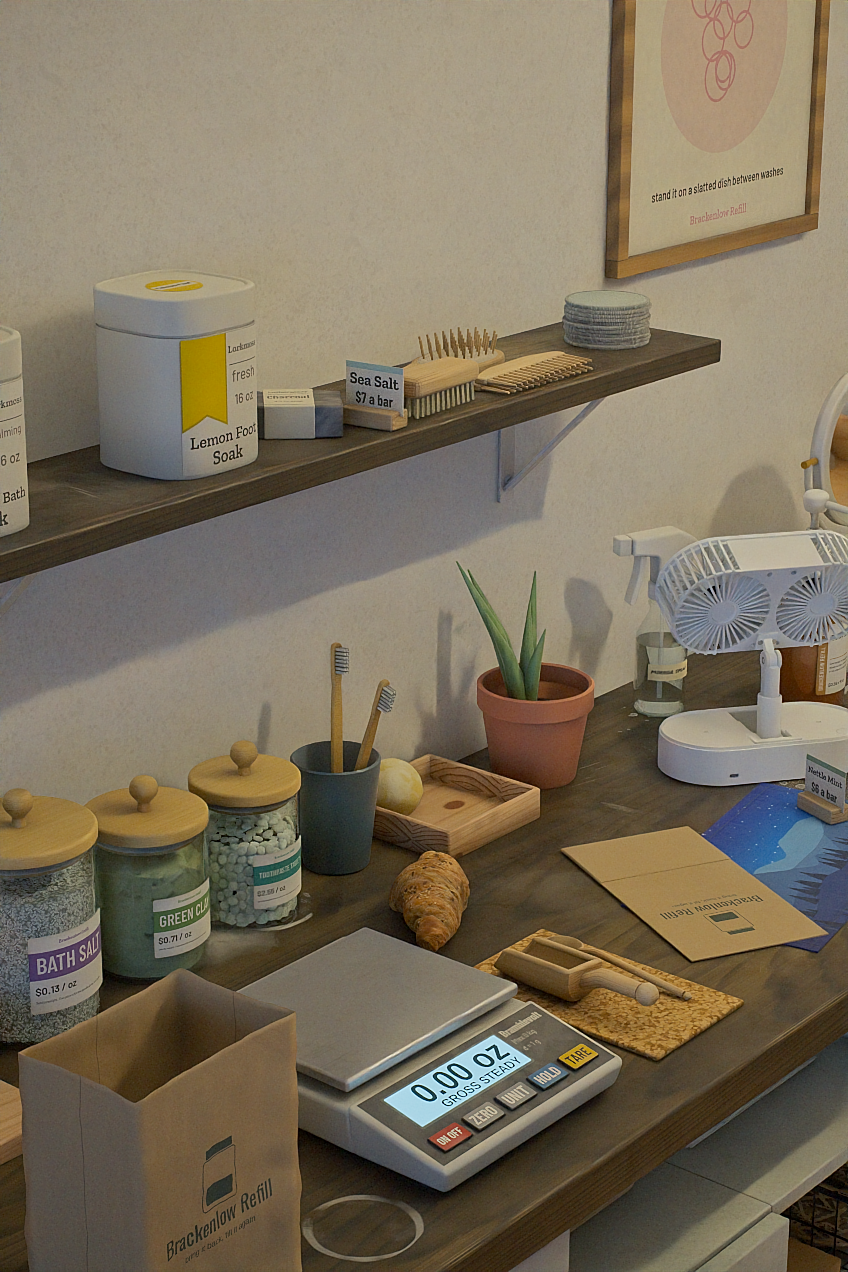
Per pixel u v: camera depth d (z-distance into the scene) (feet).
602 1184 5.780
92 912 6.277
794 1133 7.040
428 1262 5.358
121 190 6.421
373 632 7.607
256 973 6.633
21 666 6.505
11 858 6.048
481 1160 5.637
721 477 8.960
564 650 8.423
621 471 8.459
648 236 8.237
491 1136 5.672
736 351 8.859
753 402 9.020
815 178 8.919
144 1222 4.846
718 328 8.737
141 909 6.496
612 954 6.711
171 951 6.541
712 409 8.818
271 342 6.980
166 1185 4.885
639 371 7.448
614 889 7.112
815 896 7.085
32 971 6.153
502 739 7.775
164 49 6.432
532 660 7.809
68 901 6.163
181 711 7.016
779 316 9.033
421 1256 5.379
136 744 6.903
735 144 8.520
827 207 9.130
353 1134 5.697
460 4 7.298
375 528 7.508
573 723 7.753
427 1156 5.570
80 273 6.373
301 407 6.560
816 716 8.102
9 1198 5.590
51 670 6.591
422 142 7.298
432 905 6.769
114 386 6.226
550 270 7.910
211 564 6.983
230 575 7.053
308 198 6.972
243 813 6.752
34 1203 5.023
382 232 7.245
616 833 7.511
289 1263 5.261
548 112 7.730
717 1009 6.417
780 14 8.565
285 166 6.873
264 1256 5.205
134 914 6.501
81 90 6.245
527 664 7.864
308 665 7.402
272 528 7.149
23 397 6.313
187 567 6.910
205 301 6.099
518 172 7.678
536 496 8.111
